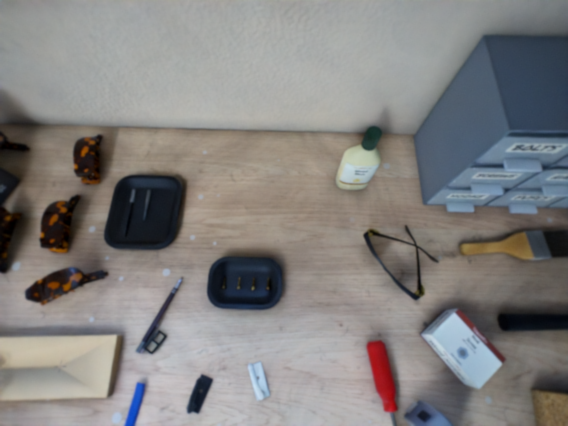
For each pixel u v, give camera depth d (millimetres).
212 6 407
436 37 443
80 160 580
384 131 653
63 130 647
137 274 545
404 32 436
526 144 399
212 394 481
